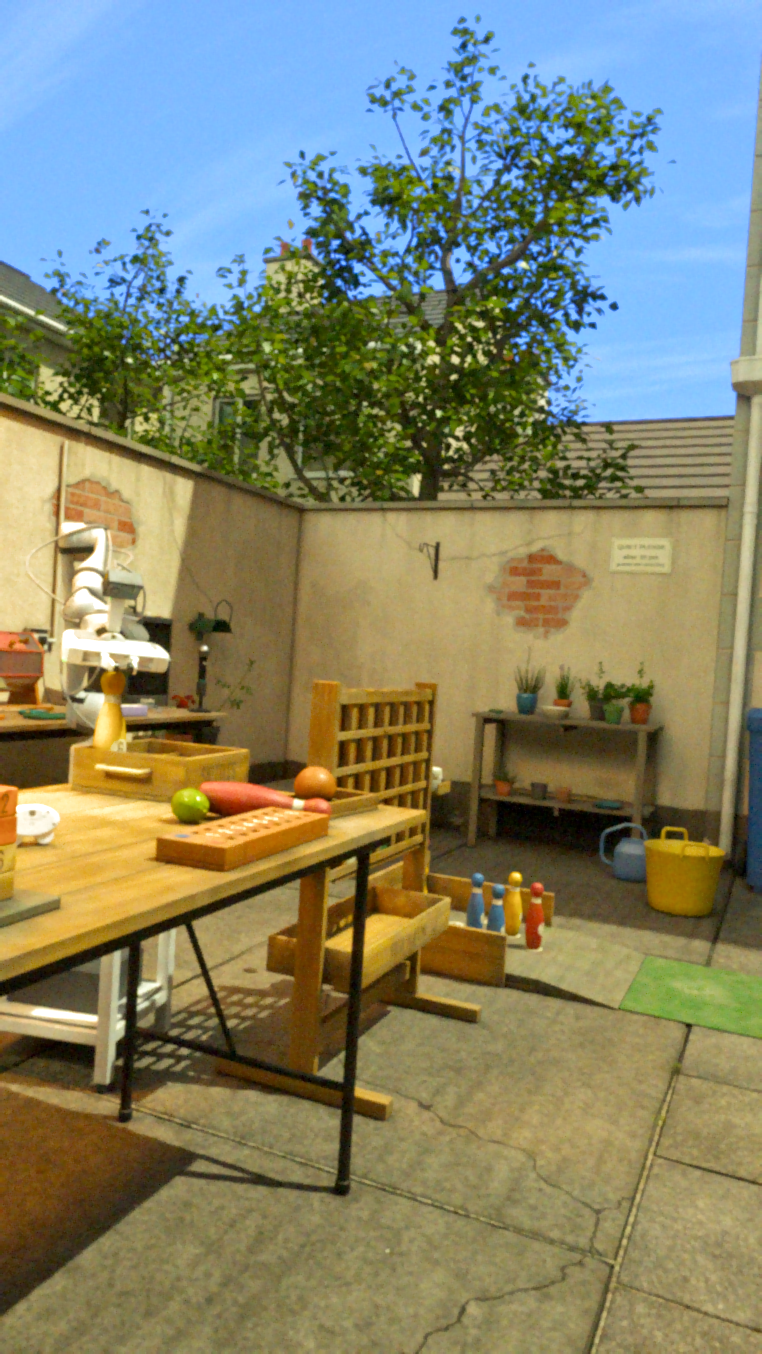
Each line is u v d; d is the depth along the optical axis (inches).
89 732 89.06
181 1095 84.28
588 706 214.01
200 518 205.02
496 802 220.07
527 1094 88.85
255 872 49.37
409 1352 54.75
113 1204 67.31
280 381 297.56
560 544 216.80
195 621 205.01
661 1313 59.49
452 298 360.02
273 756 241.34
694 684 204.39
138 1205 67.40
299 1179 72.01
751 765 178.88
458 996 113.64
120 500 180.71
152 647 71.56
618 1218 69.67
